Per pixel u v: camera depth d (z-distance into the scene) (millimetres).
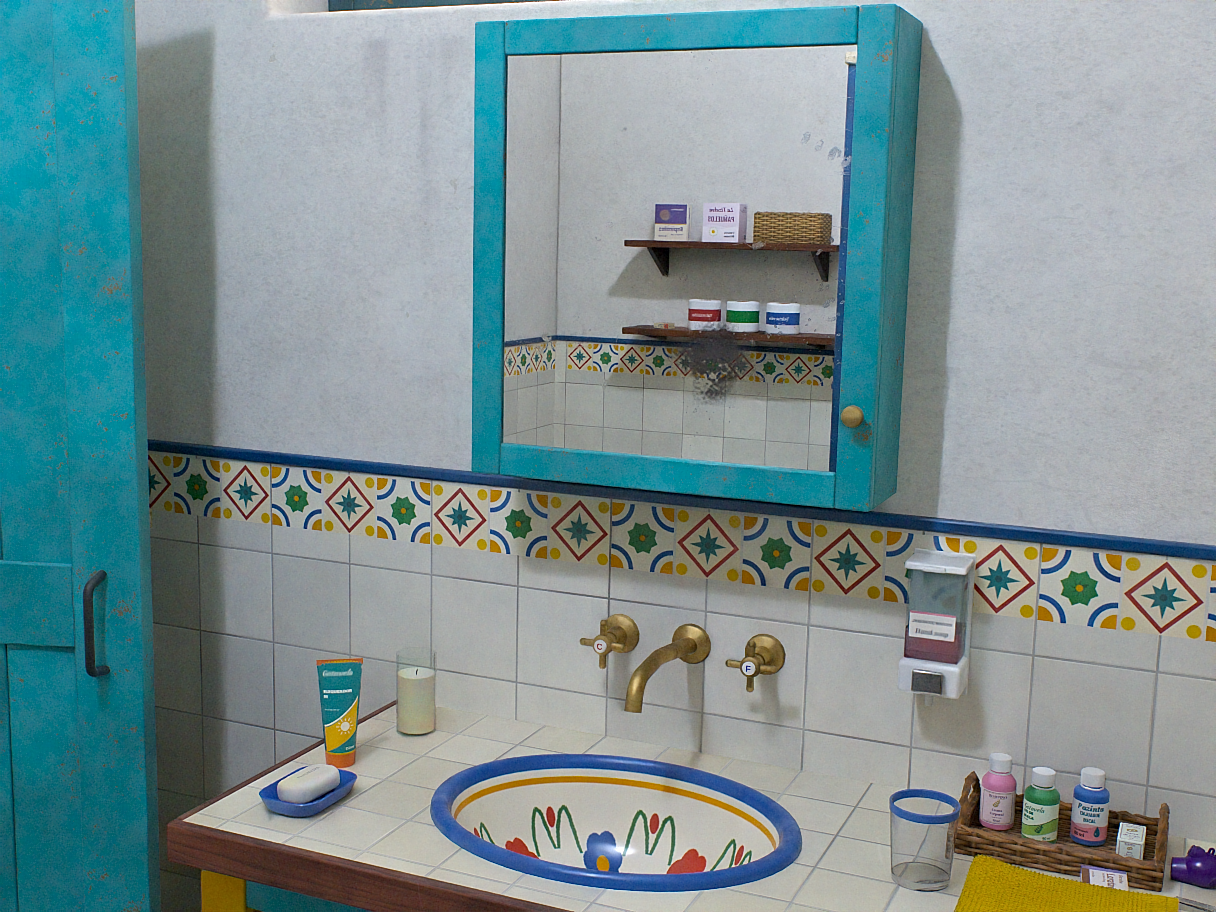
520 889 1602
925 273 1827
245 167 2231
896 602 1893
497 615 2146
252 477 2297
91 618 1939
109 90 1872
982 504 1837
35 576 1991
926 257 1823
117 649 1994
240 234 2252
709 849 1892
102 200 1896
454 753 2014
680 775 1935
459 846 1710
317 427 2242
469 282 2097
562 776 1968
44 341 1945
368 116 2128
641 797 1955
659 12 1923
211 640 2378
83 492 1963
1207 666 1745
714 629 2005
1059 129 1738
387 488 2194
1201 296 1699
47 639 2004
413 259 2130
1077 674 1810
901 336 1824
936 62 1786
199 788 2433
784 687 1974
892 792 1909
